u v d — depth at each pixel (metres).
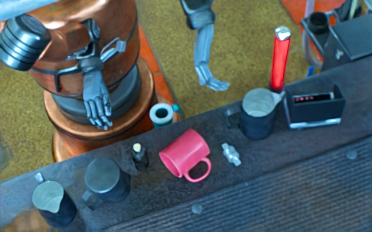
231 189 1.283
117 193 1.301
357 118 1.296
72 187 1.414
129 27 1.431
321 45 1.700
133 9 1.440
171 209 1.300
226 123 1.351
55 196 1.404
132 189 1.369
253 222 1.233
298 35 2.320
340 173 1.229
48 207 1.404
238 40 2.387
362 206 1.180
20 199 1.437
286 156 1.303
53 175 1.445
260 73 2.282
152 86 1.800
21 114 2.500
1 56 1.059
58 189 1.364
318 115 1.264
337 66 1.491
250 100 1.327
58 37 1.129
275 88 1.278
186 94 2.328
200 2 1.076
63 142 1.977
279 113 1.359
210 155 1.357
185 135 1.313
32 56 1.062
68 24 1.230
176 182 1.347
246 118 1.282
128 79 1.739
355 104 1.314
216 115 1.403
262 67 2.293
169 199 1.332
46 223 1.386
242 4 2.473
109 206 1.364
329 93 1.319
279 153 1.311
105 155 1.433
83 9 1.302
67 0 1.310
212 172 1.335
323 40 1.706
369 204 1.177
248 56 2.336
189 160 1.296
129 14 1.410
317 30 1.706
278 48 1.143
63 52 1.139
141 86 1.806
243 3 2.474
